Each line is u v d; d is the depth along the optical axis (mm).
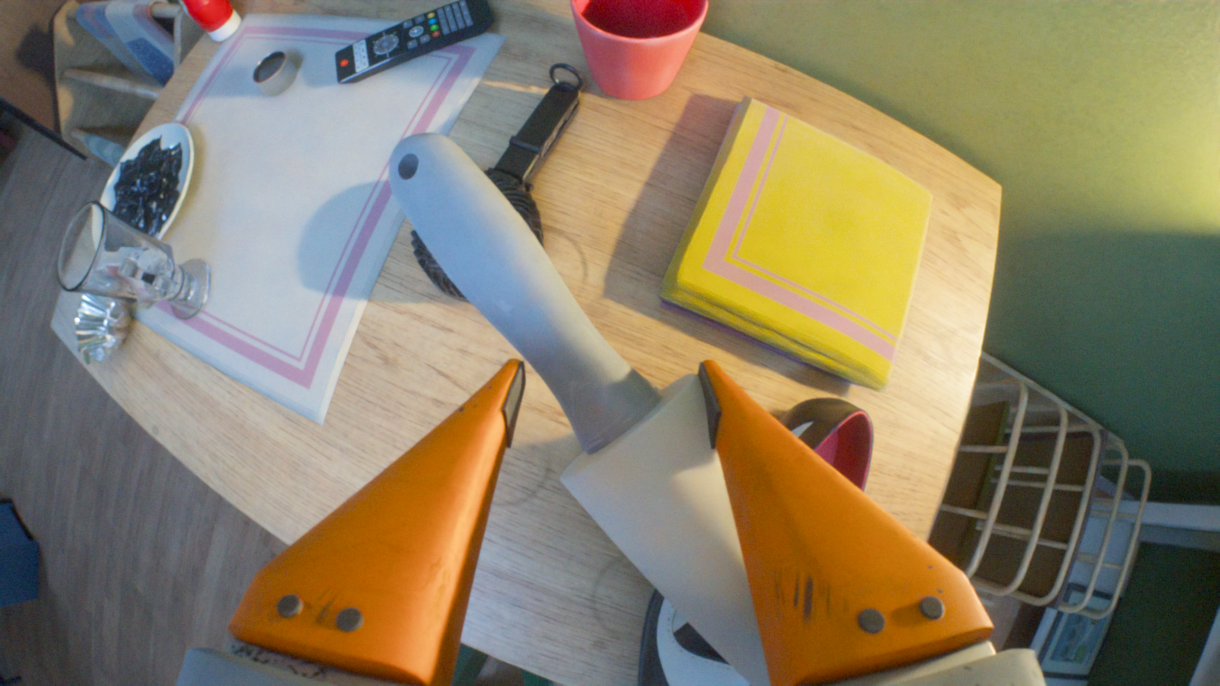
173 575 1042
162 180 362
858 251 371
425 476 92
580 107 404
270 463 343
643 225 387
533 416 360
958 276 394
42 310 1144
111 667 931
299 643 54
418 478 91
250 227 374
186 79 404
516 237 140
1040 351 702
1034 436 889
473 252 139
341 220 378
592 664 330
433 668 60
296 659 56
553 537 346
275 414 350
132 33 477
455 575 75
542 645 331
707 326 376
